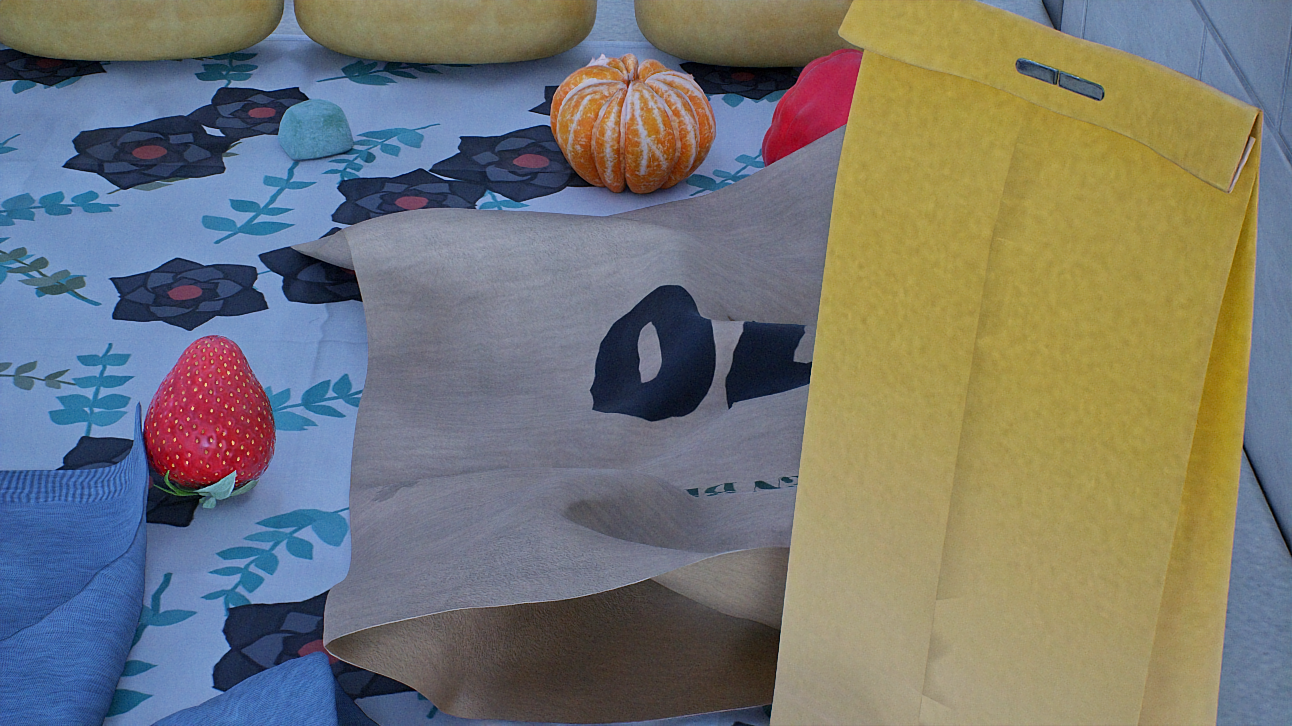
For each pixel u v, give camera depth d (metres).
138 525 0.656
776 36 0.984
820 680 0.581
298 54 1.023
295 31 1.049
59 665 0.614
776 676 0.592
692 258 0.770
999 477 0.524
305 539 0.687
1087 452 0.505
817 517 0.568
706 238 0.865
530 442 0.725
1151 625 0.503
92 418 0.745
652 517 0.662
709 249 0.782
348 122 0.958
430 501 0.674
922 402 0.535
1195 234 0.475
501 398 0.759
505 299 0.775
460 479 0.686
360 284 0.774
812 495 0.567
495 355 0.776
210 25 0.980
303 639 0.644
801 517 0.572
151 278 0.832
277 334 0.797
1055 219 0.499
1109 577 0.508
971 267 0.516
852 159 0.535
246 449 0.684
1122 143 0.487
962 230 0.516
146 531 0.664
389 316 0.781
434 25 0.976
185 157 0.924
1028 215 0.503
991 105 0.508
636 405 0.732
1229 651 0.651
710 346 0.739
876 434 0.548
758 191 0.882
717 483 0.708
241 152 0.930
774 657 0.640
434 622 0.604
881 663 0.564
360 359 0.783
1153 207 0.482
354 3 0.977
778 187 0.879
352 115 0.965
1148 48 0.909
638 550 0.606
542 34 0.986
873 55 0.528
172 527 0.691
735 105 0.984
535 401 0.755
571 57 1.028
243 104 0.972
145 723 0.609
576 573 0.595
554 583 0.593
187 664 0.632
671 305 0.754
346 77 1.001
